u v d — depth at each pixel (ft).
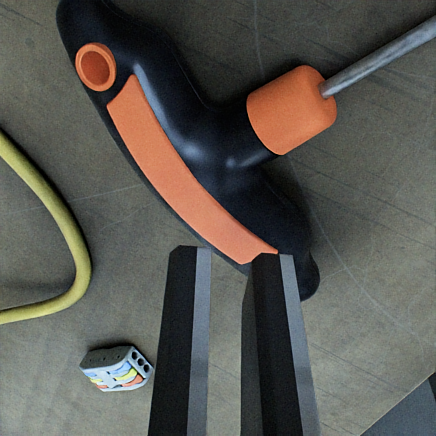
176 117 0.509
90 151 0.695
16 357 1.178
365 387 0.794
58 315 0.994
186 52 0.553
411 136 0.521
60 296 0.891
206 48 0.542
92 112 0.652
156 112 0.504
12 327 1.094
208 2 0.511
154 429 0.284
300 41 0.502
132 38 0.488
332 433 0.905
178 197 0.541
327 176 0.586
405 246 0.606
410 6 0.449
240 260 0.577
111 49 0.488
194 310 0.351
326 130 0.551
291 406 0.302
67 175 0.740
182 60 0.522
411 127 0.516
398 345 0.712
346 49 0.491
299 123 0.482
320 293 0.704
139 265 0.809
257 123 0.494
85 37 0.487
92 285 0.889
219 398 0.969
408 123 0.514
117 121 0.514
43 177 0.749
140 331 0.925
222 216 0.545
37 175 0.742
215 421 1.029
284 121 0.483
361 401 0.819
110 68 0.489
